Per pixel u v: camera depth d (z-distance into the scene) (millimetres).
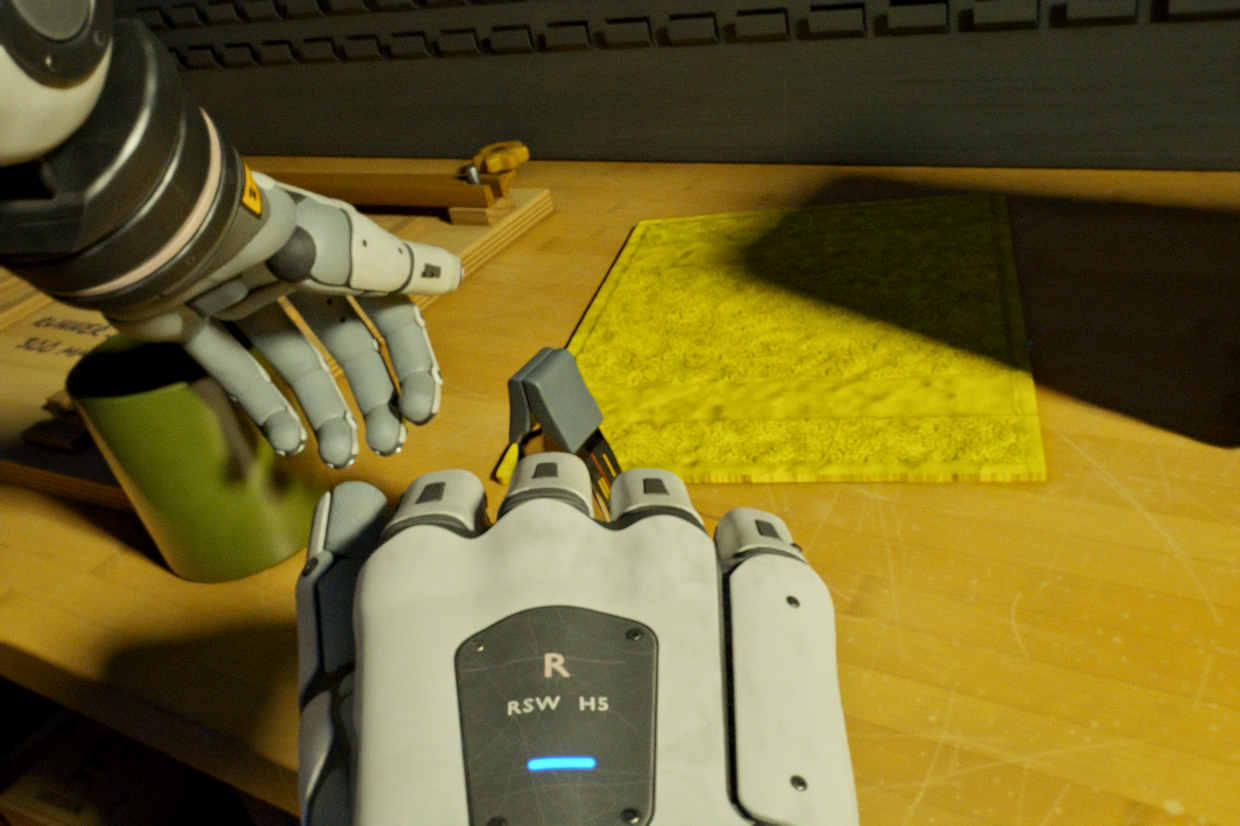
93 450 527
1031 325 502
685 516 182
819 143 722
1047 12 607
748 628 158
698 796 132
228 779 389
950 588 364
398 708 145
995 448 420
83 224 227
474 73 838
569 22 863
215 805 985
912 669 337
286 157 1004
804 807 134
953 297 530
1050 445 422
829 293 558
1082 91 620
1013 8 609
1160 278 518
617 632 156
